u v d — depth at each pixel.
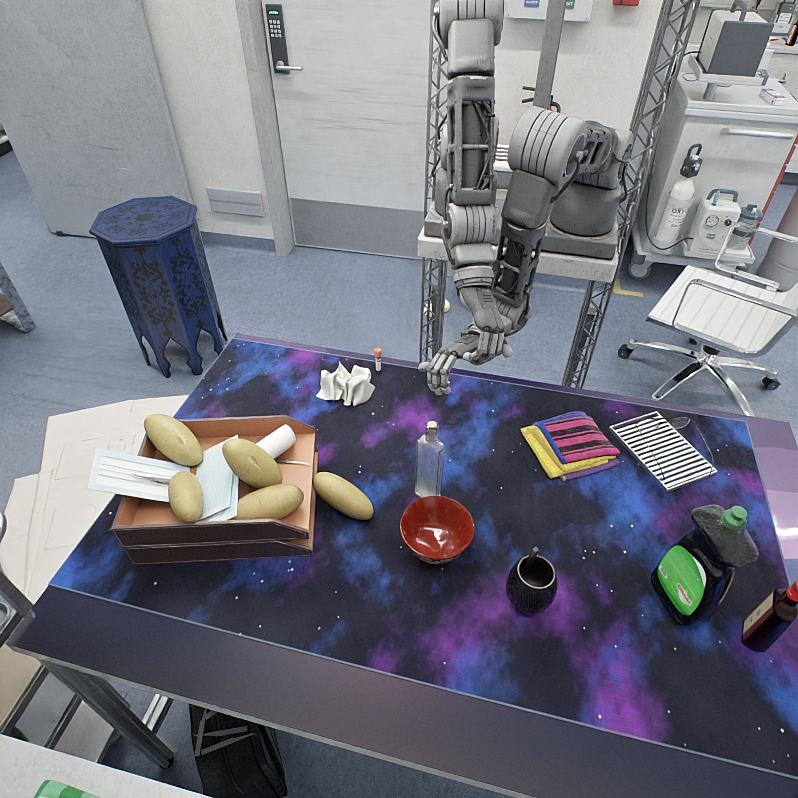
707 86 2.642
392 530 1.105
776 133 2.508
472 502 1.154
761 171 2.706
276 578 1.031
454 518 1.076
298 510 1.057
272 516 1.005
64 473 2.212
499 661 0.924
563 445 1.225
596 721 0.859
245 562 1.054
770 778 0.804
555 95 2.554
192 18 2.672
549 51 1.175
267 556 1.056
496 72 2.544
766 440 1.279
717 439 1.279
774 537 1.093
